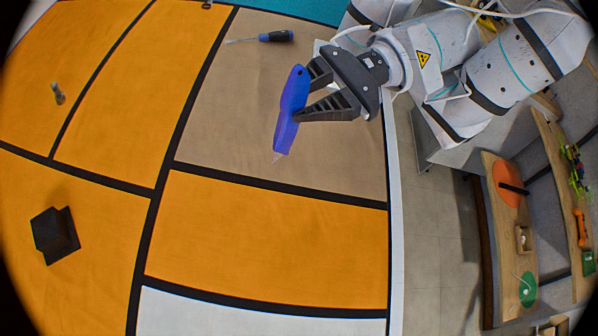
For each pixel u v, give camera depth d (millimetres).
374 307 475
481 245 1566
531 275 1009
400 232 569
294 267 480
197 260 442
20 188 369
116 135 503
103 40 613
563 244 925
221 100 610
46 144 437
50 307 296
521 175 1330
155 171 494
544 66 253
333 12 915
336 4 954
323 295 467
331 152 617
